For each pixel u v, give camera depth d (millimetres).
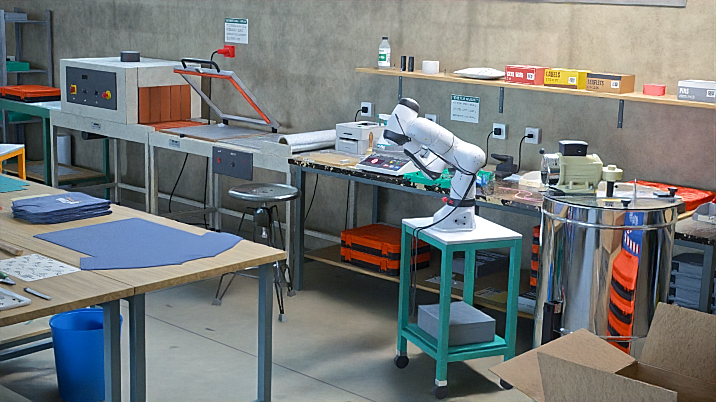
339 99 6808
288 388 4711
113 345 3471
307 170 6008
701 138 5190
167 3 7867
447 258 4494
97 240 4013
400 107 4578
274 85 7203
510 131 5946
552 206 3499
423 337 4786
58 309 3240
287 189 5811
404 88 6427
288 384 4757
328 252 6235
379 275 5800
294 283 6204
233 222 7694
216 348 5192
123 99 7075
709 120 5150
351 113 6753
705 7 5088
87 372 4435
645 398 2252
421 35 6283
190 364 4967
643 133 5396
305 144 6281
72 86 7439
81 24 8661
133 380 3580
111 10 8354
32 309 3182
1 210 4488
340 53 6747
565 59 5645
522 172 5802
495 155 5593
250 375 4851
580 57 5582
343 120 6809
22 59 9351
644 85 5227
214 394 4617
